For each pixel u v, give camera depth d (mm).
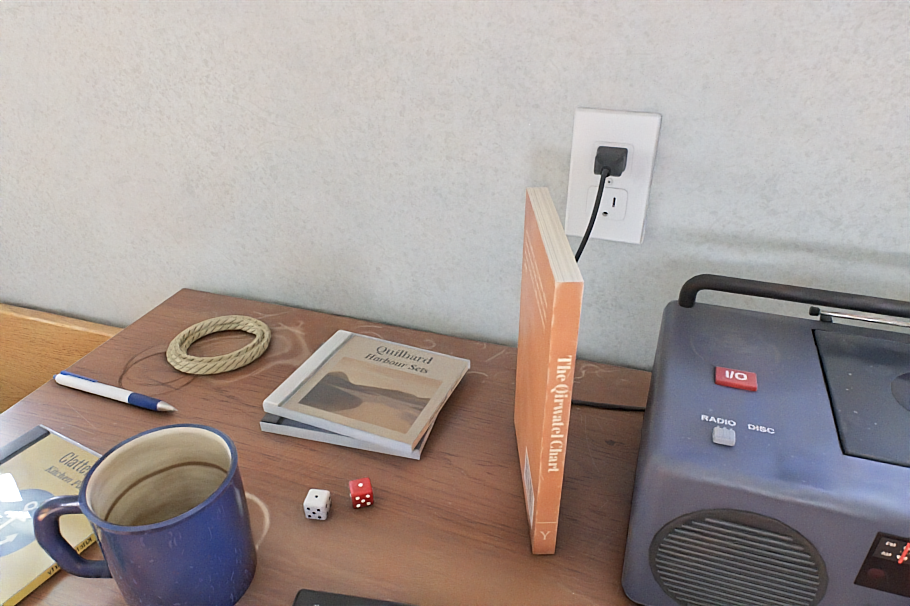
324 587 421
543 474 403
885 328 549
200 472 431
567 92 538
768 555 347
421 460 520
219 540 375
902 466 341
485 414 569
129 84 674
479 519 469
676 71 505
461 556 441
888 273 527
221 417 566
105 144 724
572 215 584
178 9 615
